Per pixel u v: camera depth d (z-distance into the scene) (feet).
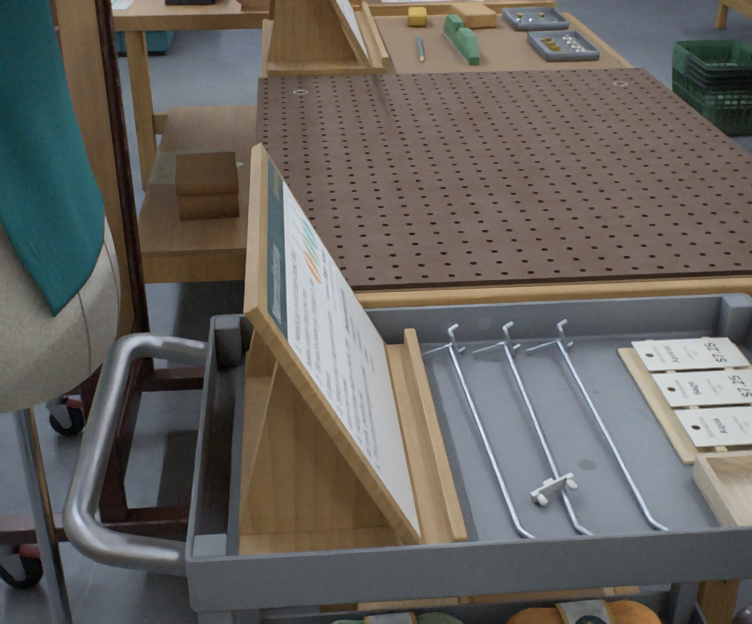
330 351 2.328
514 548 2.185
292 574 2.168
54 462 7.376
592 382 2.979
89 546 2.193
